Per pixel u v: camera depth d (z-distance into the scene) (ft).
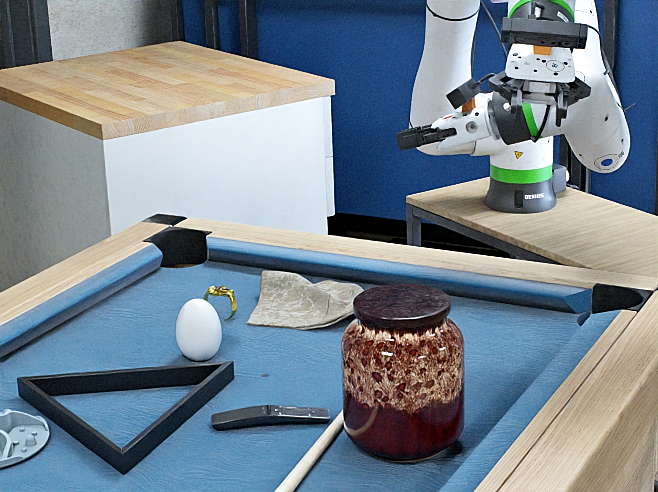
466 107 7.885
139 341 7.543
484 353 7.226
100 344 7.522
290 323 7.671
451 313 7.769
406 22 12.668
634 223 9.516
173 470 6.131
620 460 6.302
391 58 12.848
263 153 11.137
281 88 11.140
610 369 6.648
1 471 6.173
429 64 9.222
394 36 12.766
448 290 7.983
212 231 8.875
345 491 5.899
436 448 6.056
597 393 6.402
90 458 6.265
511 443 5.971
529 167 9.730
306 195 11.496
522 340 7.370
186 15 13.733
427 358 5.903
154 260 8.469
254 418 6.465
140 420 6.618
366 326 5.998
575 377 6.577
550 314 7.702
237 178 11.046
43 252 11.651
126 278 8.250
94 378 6.904
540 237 9.307
